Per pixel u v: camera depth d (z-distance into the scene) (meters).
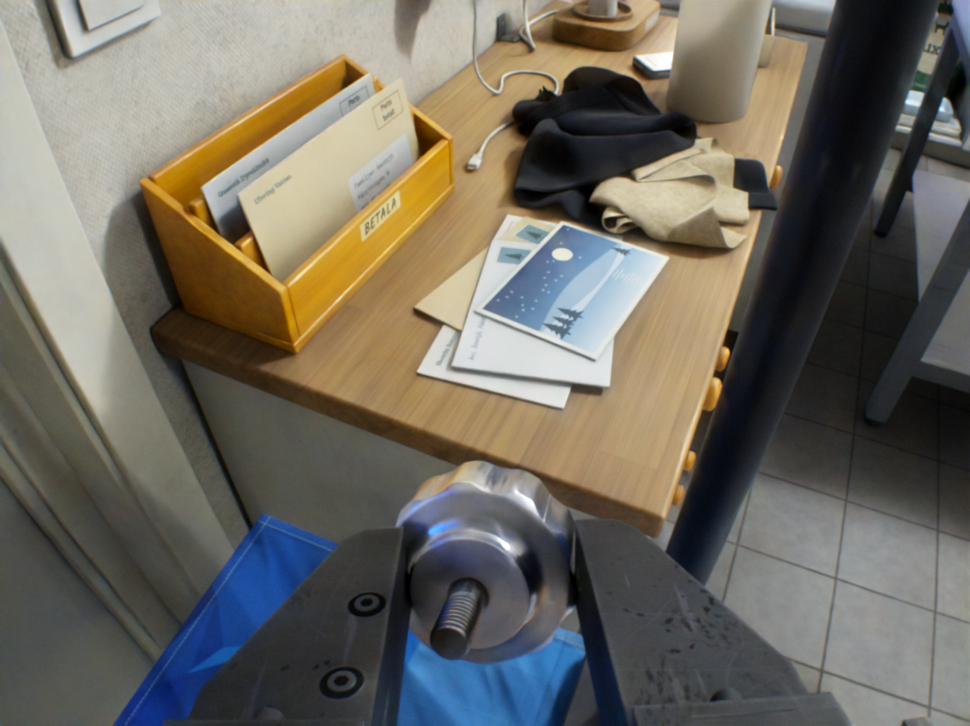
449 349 0.533
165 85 0.498
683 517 0.230
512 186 0.706
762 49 0.926
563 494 0.454
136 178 0.502
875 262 2.049
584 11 1.010
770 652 0.130
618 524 0.178
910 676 1.165
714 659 0.129
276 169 0.505
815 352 1.768
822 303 0.158
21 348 0.477
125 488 0.582
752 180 0.696
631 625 0.140
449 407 0.494
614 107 0.769
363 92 0.622
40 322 0.449
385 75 0.769
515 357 0.520
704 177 0.668
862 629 1.235
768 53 0.927
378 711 0.126
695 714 0.109
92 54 0.433
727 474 0.203
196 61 0.518
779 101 0.861
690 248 0.629
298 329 0.525
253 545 0.457
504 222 0.655
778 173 0.937
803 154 0.138
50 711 0.705
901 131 2.494
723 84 0.778
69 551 0.648
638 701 0.120
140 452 0.572
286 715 0.120
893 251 2.091
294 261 0.538
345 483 0.603
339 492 0.620
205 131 0.551
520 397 0.498
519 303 0.561
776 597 1.290
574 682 0.392
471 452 0.469
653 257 0.604
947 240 1.730
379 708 0.128
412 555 0.184
